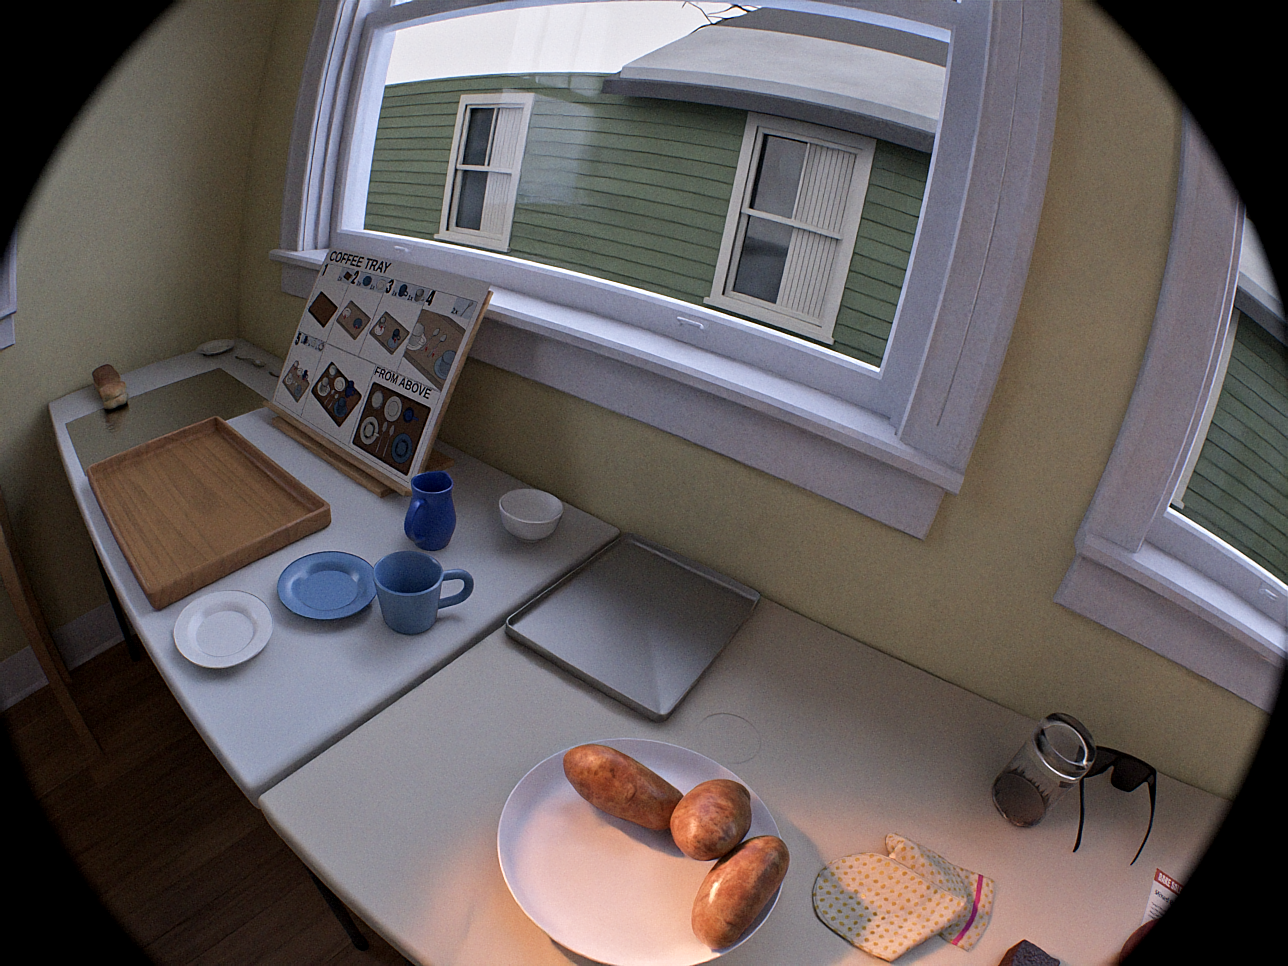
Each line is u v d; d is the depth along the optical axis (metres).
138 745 0.998
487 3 0.760
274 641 0.558
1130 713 0.560
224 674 0.498
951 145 0.543
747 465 0.745
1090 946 0.324
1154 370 0.440
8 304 0.670
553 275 0.879
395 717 0.521
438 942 0.338
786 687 0.652
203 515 0.690
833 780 0.540
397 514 0.808
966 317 0.551
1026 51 0.392
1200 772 0.495
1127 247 0.429
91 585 1.128
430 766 0.483
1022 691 0.646
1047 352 0.524
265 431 0.937
